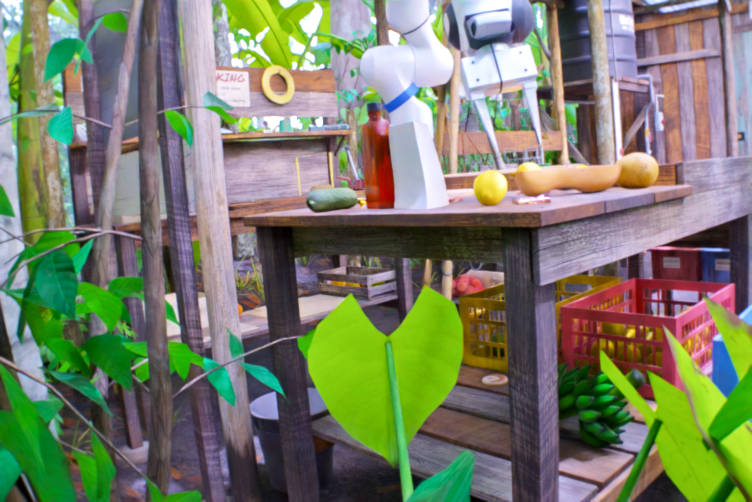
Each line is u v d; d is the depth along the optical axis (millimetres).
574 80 5704
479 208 1077
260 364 3275
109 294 818
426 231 1209
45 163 2659
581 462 1273
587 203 1022
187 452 2198
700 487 627
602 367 664
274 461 1840
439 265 5656
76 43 1210
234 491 1677
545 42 7753
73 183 2677
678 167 1375
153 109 763
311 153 3611
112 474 562
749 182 1749
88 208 2722
